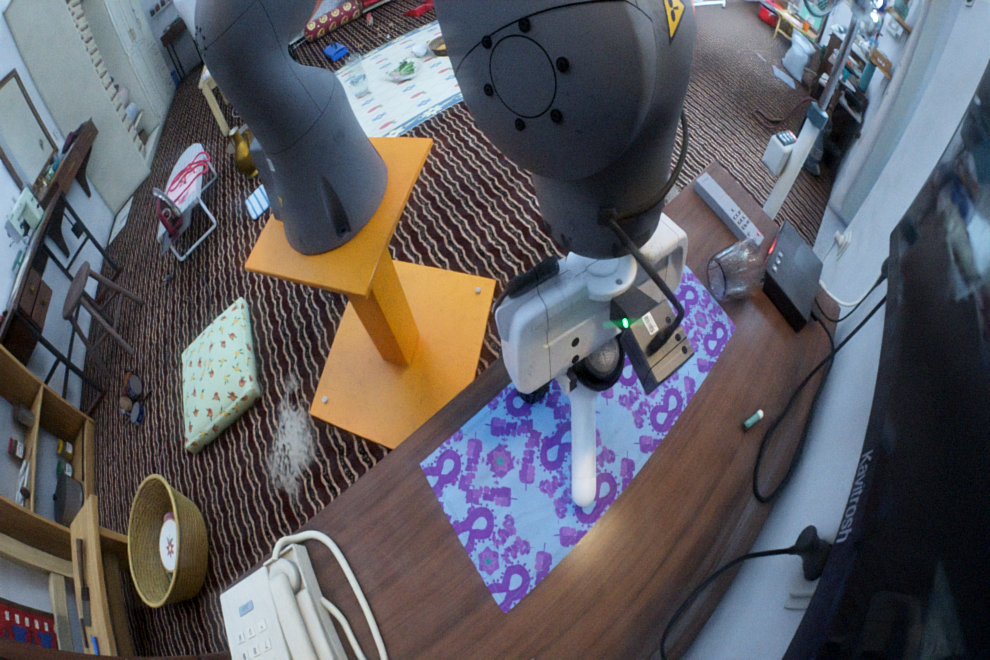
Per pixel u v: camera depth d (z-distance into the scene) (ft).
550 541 1.224
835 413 1.177
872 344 1.077
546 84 0.405
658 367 0.733
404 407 3.221
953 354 0.244
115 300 4.213
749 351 1.513
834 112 4.694
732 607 1.036
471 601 1.138
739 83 6.178
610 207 0.637
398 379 3.345
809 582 0.661
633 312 0.805
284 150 1.412
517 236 4.103
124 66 5.093
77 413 2.605
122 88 5.402
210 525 2.645
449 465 1.367
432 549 1.226
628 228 0.673
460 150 4.860
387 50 6.776
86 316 3.915
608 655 1.016
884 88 2.704
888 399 0.448
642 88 0.379
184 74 10.112
